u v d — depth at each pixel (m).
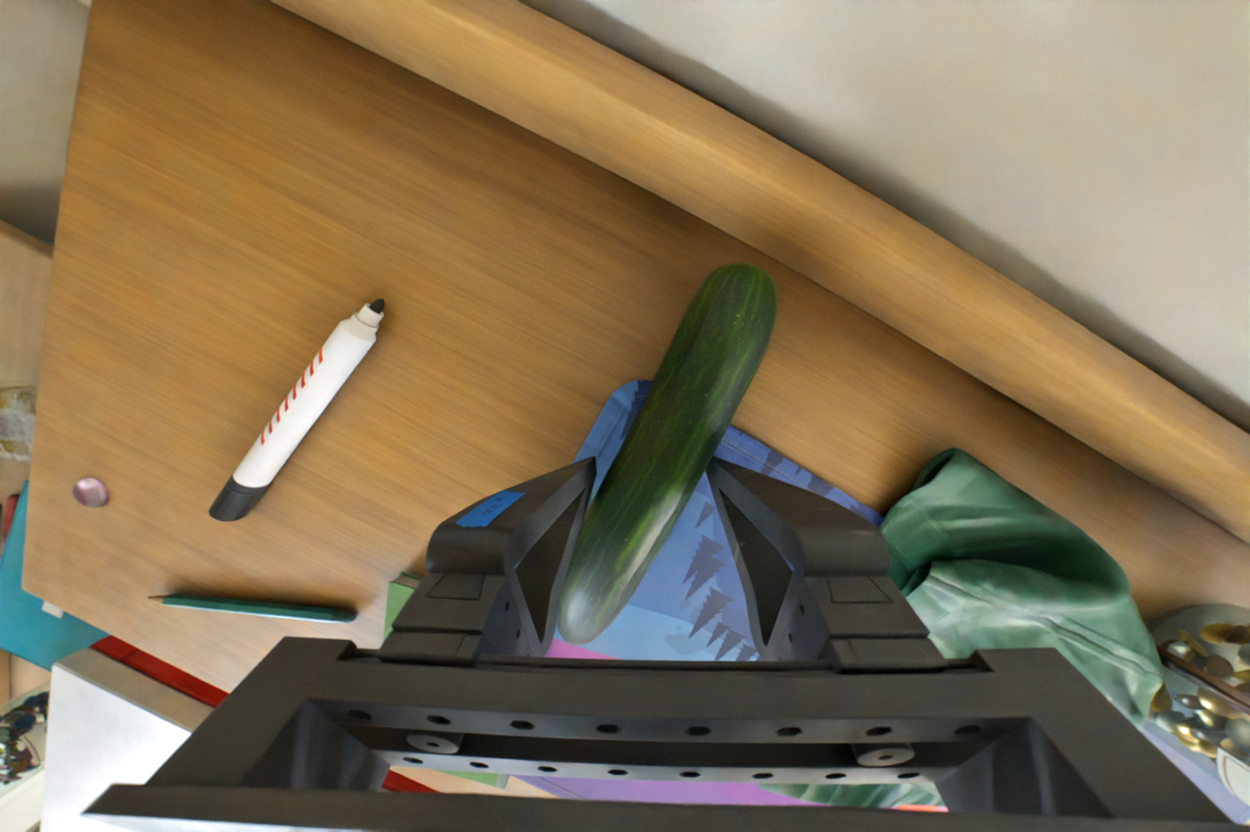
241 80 0.135
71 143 0.142
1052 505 0.155
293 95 0.135
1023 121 0.068
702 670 0.056
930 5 0.058
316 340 0.155
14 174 0.384
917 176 0.093
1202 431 0.102
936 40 0.063
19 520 0.392
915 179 0.094
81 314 0.158
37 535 0.185
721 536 0.162
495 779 0.188
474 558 0.069
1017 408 0.147
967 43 0.061
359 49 0.131
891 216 0.095
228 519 0.162
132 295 0.155
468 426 0.160
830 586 0.064
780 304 0.143
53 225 0.427
